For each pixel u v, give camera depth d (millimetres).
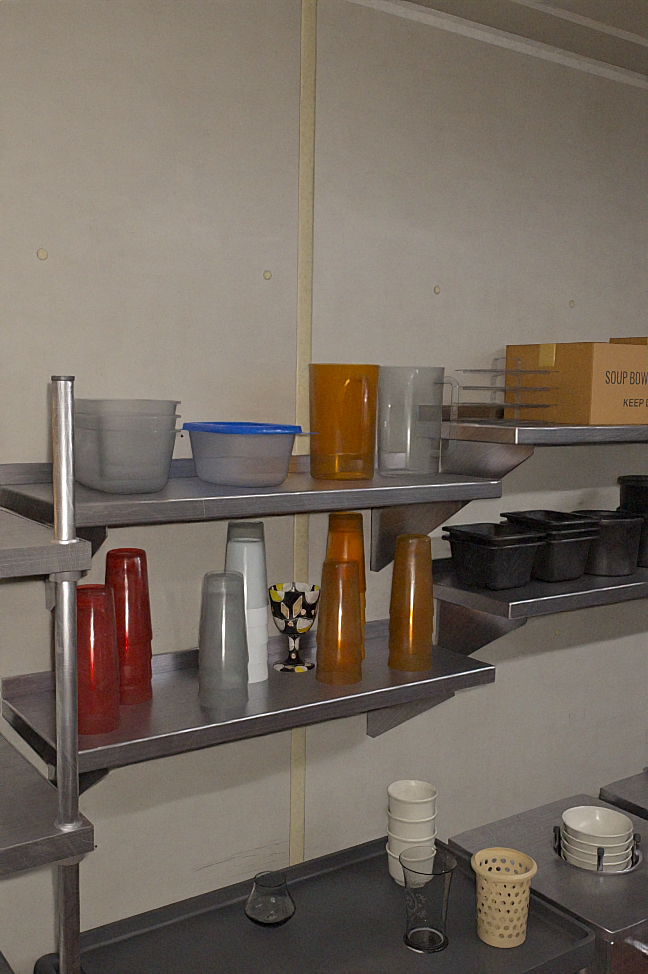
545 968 1605
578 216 2310
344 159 1915
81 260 1634
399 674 1798
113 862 1778
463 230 2109
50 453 1636
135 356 1706
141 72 1661
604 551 2141
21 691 1634
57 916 1726
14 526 1266
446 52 2034
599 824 2091
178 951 1663
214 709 1586
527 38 2131
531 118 2191
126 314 1689
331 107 1886
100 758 1415
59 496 1132
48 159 1586
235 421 1833
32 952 1706
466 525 2082
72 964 1196
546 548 2048
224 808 1904
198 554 1816
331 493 1604
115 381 1689
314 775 2023
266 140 1812
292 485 1657
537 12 1986
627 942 1770
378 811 2134
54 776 1660
